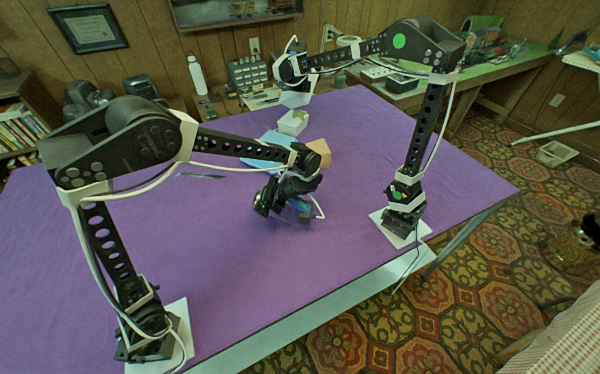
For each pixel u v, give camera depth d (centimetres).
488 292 149.6
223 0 151.1
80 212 26.2
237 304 64.0
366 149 108.5
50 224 82.1
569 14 205.7
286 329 116.8
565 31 211.0
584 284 152.4
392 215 74.1
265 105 161.0
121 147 26.4
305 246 75.5
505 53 202.5
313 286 67.0
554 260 159.3
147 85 146.1
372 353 128.6
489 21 241.4
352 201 87.8
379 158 104.1
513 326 136.7
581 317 74.3
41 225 81.9
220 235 78.5
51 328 60.5
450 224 80.6
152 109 28.6
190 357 55.2
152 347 50.7
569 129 211.1
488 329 135.8
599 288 86.5
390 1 204.9
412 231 77.7
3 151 130.0
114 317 62.1
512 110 265.8
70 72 141.5
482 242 173.4
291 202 71.0
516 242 173.2
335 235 78.1
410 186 64.9
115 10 133.0
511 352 117.4
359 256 73.0
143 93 146.8
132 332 45.0
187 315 61.3
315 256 73.2
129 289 41.0
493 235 177.3
